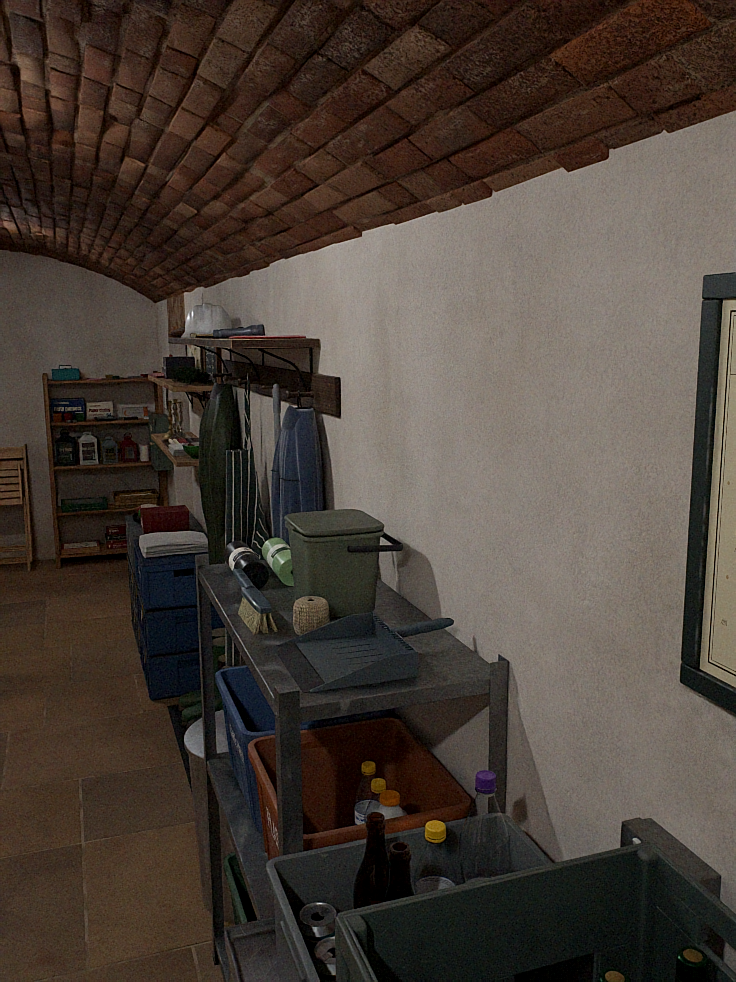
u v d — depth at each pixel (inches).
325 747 79.39
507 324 59.71
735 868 41.90
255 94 65.62
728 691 40.12
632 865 40.79
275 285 122.69
